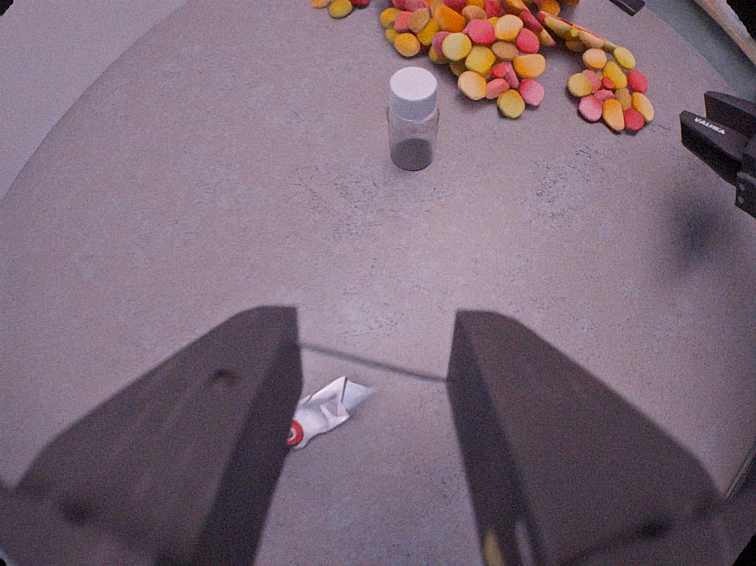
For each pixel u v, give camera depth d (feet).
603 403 0.187
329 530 0.815
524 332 0.269
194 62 1.159
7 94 0.859
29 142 1.140
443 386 0.864
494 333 0.268
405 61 1.060
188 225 1.013
